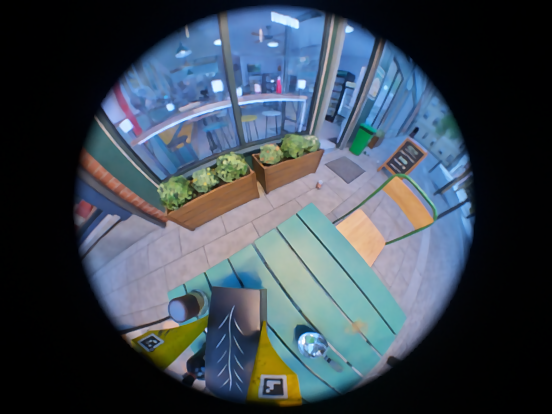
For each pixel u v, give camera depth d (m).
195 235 0.977
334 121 3.146
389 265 0.775
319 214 0.335
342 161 1.729
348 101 2.382
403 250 0.838
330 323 0.168
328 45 0.363
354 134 1.830
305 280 0.233
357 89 1.065
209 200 0.843
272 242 0.287
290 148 0.944
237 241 0.968
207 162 0.904
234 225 1.056
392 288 0.635
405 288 0.591
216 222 1.068
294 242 0.287
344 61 1.603
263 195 1.267
